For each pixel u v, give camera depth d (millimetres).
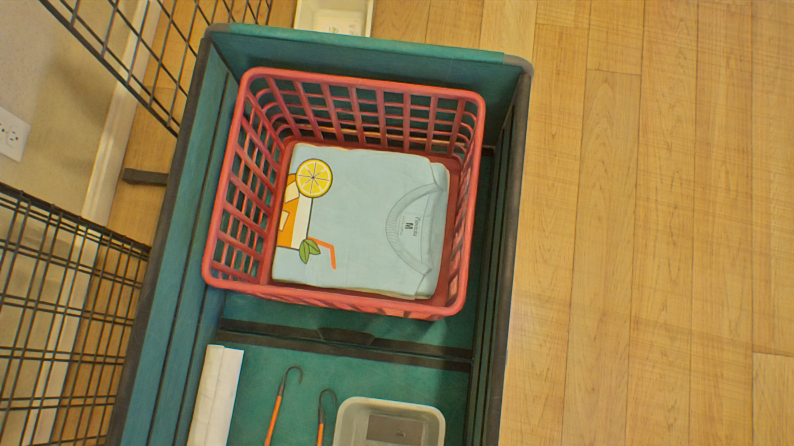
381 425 1099
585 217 1440
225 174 935
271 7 1532
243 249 1049
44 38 1164
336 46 940
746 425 1330
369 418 1104
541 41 1547
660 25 1557
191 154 952
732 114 1500
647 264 1413
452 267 1107
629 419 1333
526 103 923
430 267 1105
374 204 1134
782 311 1387
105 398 1345
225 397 1071
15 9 1079
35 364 1259
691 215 1440
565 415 1335
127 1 1437
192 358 1042
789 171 1465
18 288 1178
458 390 1121
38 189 1201
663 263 1414
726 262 1414
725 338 1374
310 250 1113
